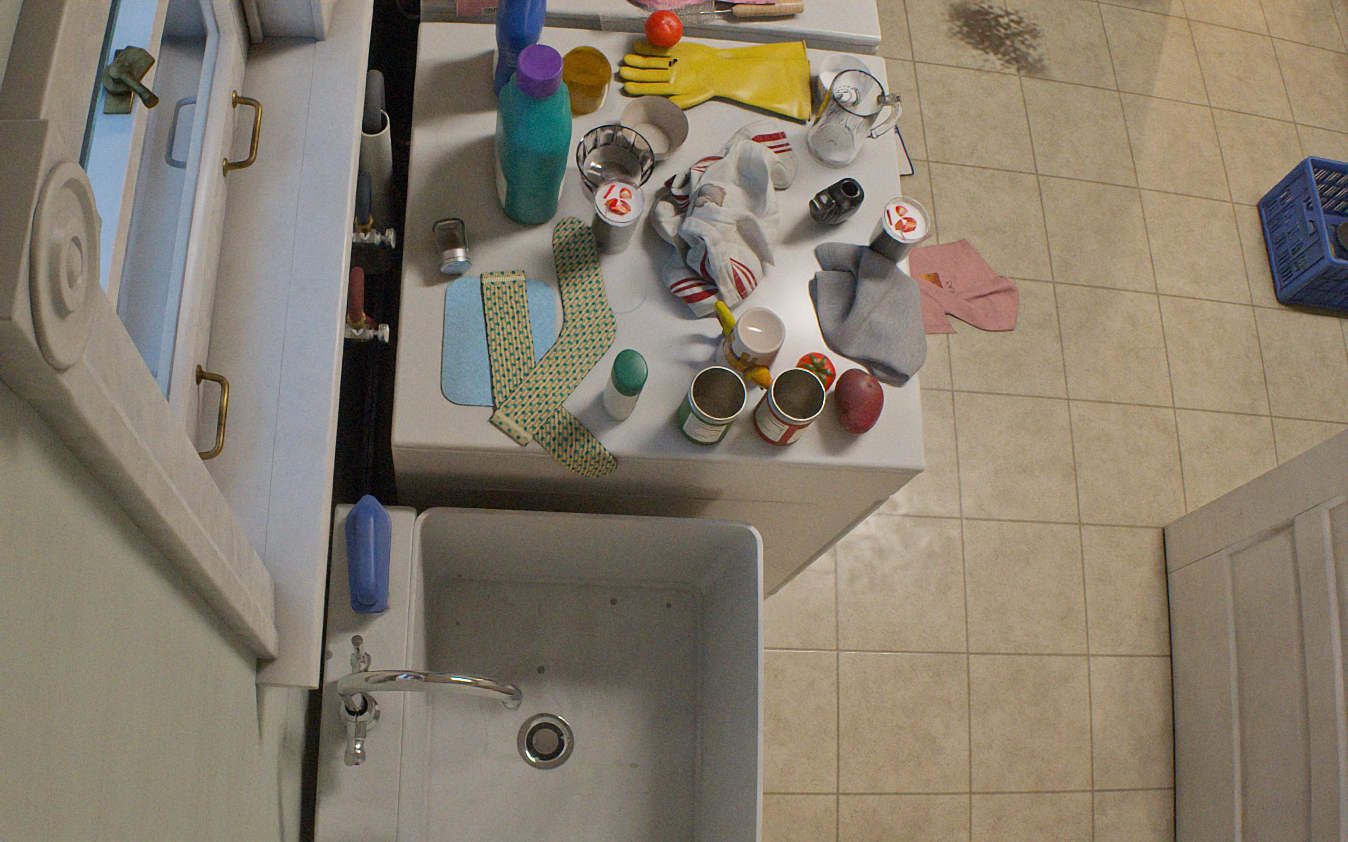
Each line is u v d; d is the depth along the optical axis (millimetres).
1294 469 2147
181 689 911
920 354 1722
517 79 1554
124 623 742
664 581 2065
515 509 1979
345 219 1401
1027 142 2945
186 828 939
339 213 1403
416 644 1796
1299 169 2700
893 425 1703
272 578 1292
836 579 2645
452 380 1717
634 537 1852
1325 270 2631
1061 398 2758
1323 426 2743
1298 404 2759
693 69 1841
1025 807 2508
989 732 2553
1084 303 2825
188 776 943
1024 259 2854
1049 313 2816
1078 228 2880
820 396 1617
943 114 2962
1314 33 3081
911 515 2683
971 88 2986
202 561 867
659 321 1744
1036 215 2888
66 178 490
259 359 1356
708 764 1944
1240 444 2729
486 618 2058
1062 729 2552
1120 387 2767
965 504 2689
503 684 1401
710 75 1837
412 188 1799
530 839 1963
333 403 1344
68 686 631
